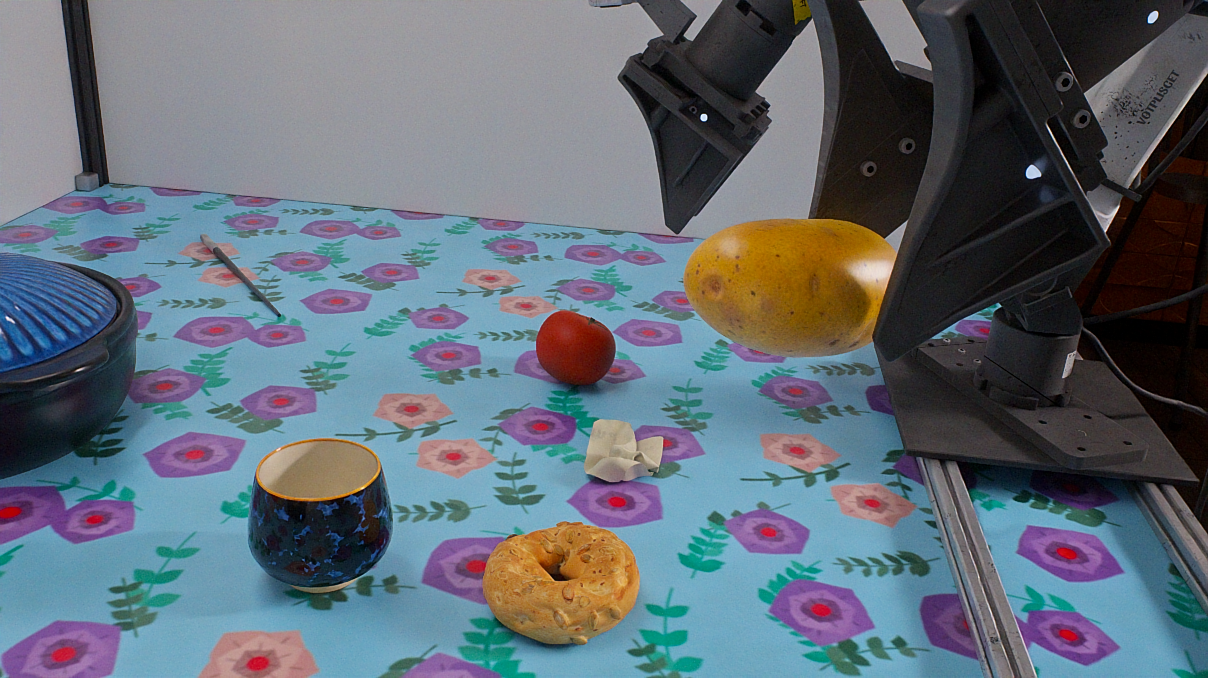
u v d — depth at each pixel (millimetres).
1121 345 3222
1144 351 3190
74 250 1102
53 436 712
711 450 806
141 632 586
